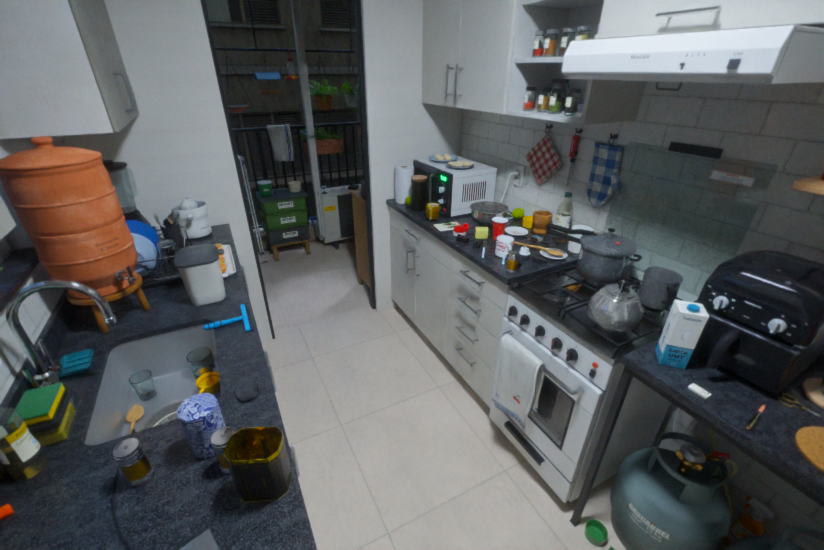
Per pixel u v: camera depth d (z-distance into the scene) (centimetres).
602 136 173.1
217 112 196.5
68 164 105.4
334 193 383.7
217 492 80.6
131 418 120.4
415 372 241.2
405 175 245.1
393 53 223.7
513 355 157.8
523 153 218.7
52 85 117.2
